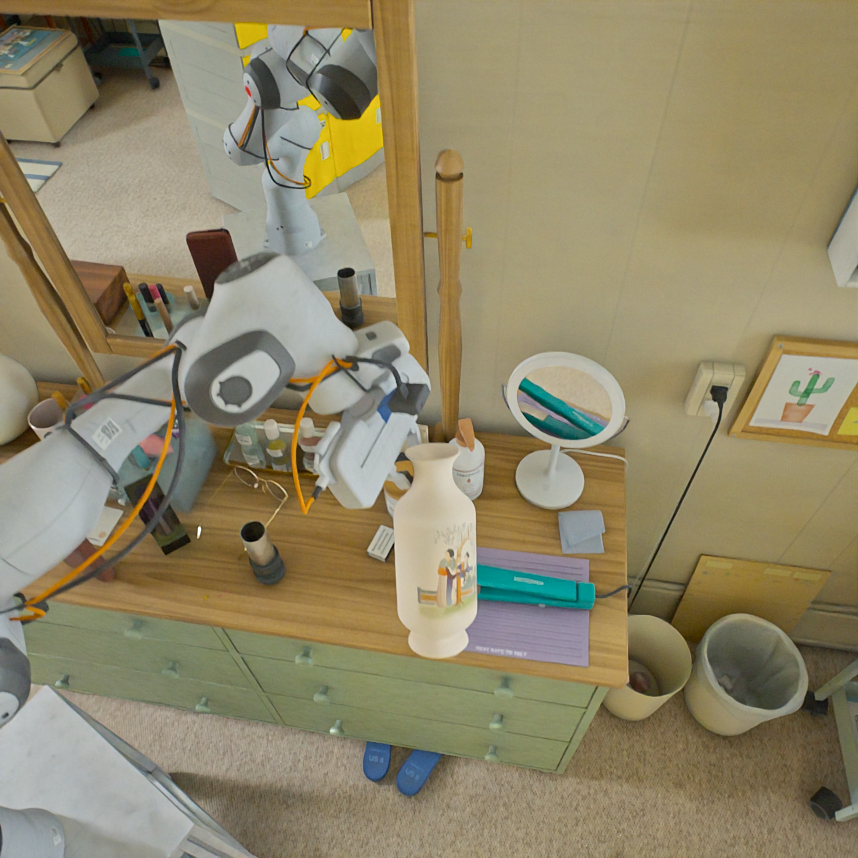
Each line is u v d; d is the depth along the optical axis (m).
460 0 0.834
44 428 1.412
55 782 1.177
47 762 1.197
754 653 1.811
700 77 0.858
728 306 1.119
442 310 1.115
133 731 1.862
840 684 1.707
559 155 0.967
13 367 1.389
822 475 1.407
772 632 1.722
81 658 1.573
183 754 1.824
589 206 1.020
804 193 0.952
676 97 0.881
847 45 0.805
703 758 1.787
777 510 1.523
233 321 0.688
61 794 1.165
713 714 1.738
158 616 1.210
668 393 1.296
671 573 1.810
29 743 1.217
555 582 1.167
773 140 0.903
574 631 1.163
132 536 1.299
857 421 1.256
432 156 0.999
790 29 0.802
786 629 1.860
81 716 1.244
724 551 1.686
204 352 0.685
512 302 1.186
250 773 1.791
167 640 1.371
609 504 1.316
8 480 0.658
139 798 1.159
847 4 0.774
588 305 1.164
